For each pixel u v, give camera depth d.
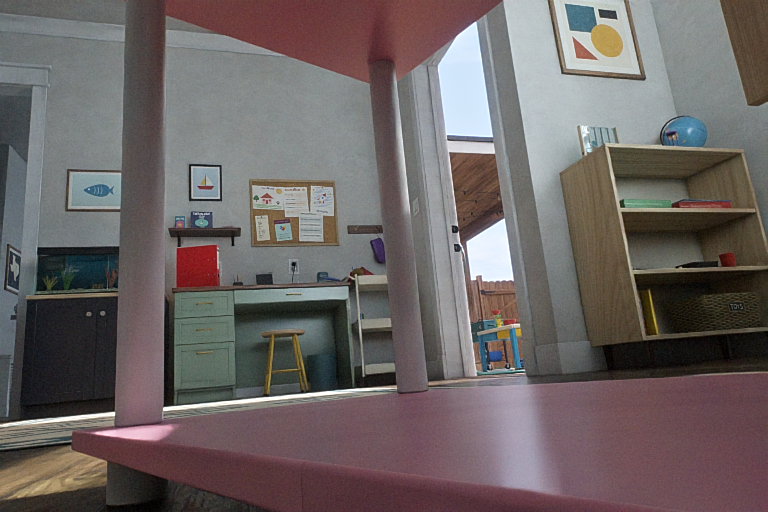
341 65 0.539
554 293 2.488
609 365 2.408
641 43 3.051
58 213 3.908
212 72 4.509
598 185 2.383
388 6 0.459
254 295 3.625
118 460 0.234
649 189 2.786
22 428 1.642
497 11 2.905
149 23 0.386
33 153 3.943
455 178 7.634
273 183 4.405
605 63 2.921
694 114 2.877
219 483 0.144
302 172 4.512
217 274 3.688
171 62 4.430
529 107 2.716
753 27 0.860
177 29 4.412
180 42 4.470
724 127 2.708
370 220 4.576
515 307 10.743
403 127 4.453
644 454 0.086
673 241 2.745
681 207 2.469
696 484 0.064
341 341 3.996
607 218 2.331
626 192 2.739
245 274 4.172
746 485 0.062
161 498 0.326
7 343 5.913
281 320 4.142
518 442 0.111
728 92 2.684
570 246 2.577
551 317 2.475
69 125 4.082
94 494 0.363
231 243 4.201
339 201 4.540
